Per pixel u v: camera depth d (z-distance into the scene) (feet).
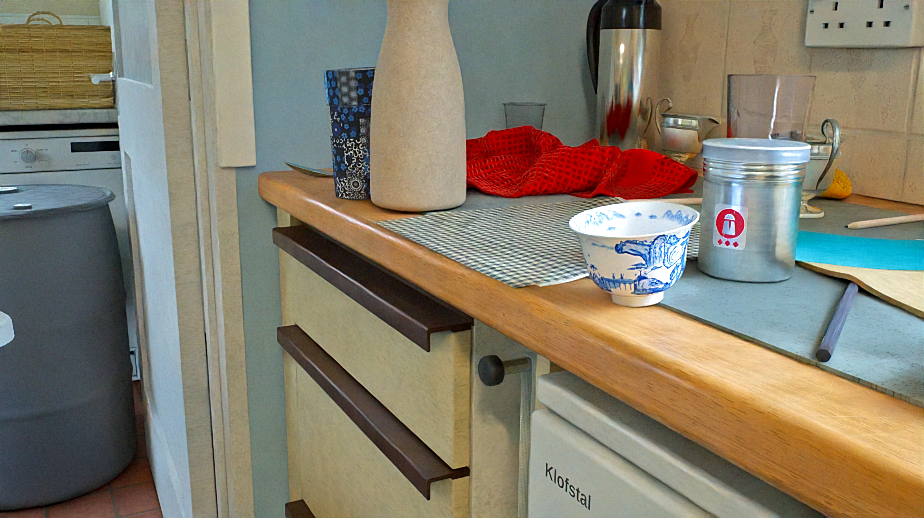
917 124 3.157
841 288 1.980
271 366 4.200
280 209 3.969
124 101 6.144
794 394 1.373
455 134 2.893
